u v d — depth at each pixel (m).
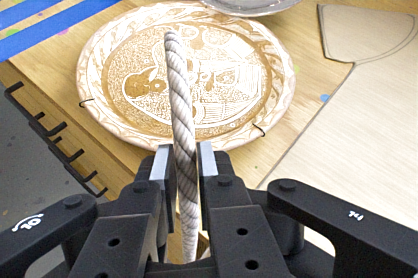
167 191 0.096
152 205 0.078
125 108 0.376
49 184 1.273
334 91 0.435
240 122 0.373
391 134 0.392
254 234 0.057
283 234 0.082
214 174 0.096
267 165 0.362
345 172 0.356
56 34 0.479
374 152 0.375
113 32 0.437
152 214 0.074
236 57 0.444
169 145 0.124
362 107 0.417
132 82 0.403
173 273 0.057
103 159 0.439
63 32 0.483
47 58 0.447
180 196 0.128
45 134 0.445
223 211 0.065
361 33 0.513
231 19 0.473
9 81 0.633
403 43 0.503
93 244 0.057
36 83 0.418
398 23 0.535
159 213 0.082
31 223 0.073
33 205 1.218
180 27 0.479
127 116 0.369
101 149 0.395
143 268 0.055
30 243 0.066
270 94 0.395
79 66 0.384
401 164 0.367
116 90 0.393
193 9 0.481
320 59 0.476
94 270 0.050
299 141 0.381
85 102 0.349
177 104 0.120
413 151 0.378
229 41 0.465
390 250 0.058
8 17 0.495
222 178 0.088
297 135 0.389
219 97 0.396
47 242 0.069
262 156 0.369
